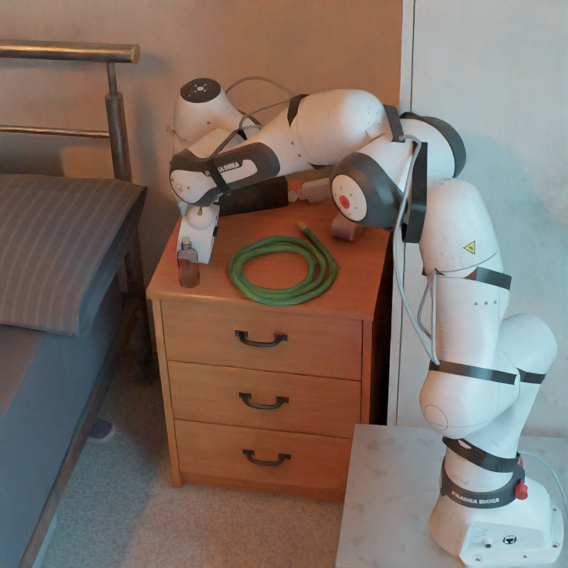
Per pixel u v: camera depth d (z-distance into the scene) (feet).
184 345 7.493
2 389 6.621
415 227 5.271
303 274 7.319
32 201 7.487
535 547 6.091
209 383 7.652
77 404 7.633
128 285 8.658
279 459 7.884
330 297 7.129
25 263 7.061
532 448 6.745
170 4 7.698
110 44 7.548
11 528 6.623
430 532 6.268
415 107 5.834
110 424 8.769
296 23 7.616
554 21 5.415
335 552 7.824
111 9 7.798
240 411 7.752
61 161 8.630
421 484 6.551
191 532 7.995
